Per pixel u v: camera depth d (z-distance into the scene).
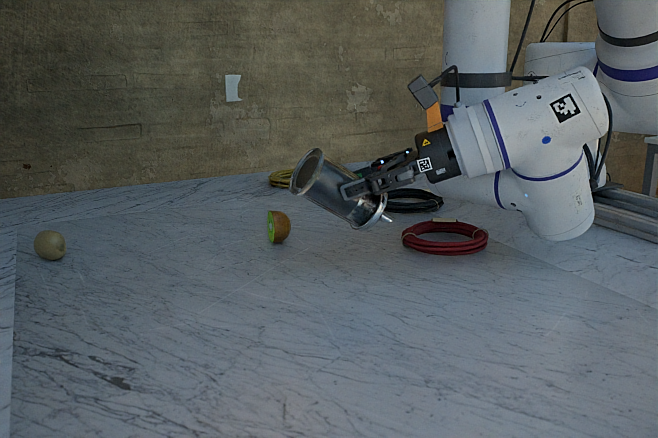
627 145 2.913
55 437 0.560
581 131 0.818
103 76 1.831
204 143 2.009
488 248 1.039
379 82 2.211
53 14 1.738
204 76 1.957
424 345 0.717
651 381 0.637
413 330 0.754
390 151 2.300
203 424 0.576
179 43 1.901
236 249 1.050
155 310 0.819
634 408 0.592
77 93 1.813
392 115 2.271
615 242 1.063
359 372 0.662
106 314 0.809
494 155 0.841
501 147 0.833
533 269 0.944
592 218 0.945
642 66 1.054
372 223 0.927
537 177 0.872
